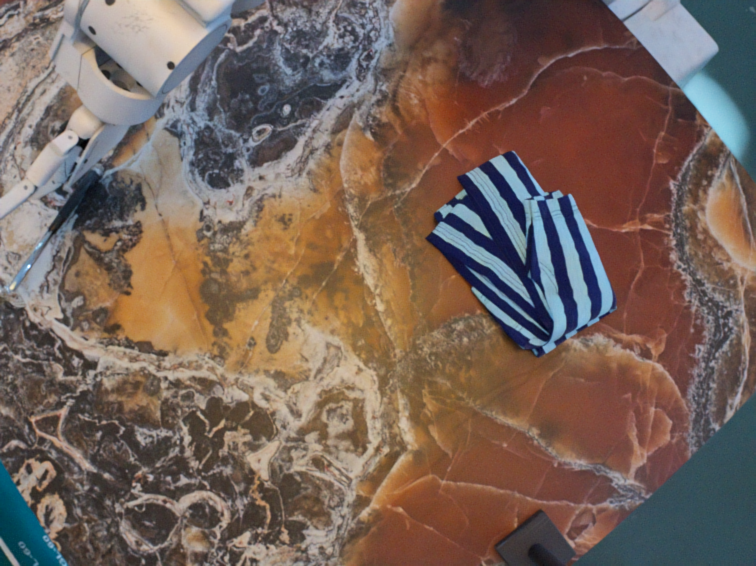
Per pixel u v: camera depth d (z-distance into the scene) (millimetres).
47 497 557
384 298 609
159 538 559
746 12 1551
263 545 564
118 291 596
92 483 563
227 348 593
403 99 644
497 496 583
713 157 654
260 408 585
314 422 586
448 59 654
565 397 602
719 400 609
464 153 637
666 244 633
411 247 618
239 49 645
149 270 601
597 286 596
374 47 652
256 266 607
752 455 1342
